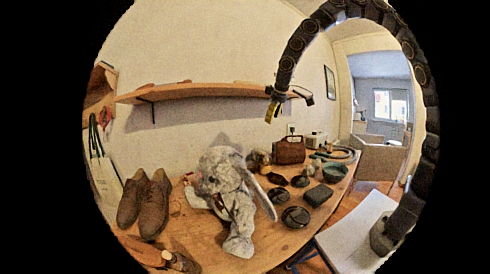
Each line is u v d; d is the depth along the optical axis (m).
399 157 0.394
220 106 0.473
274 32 0.572
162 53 0.254
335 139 1.445
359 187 0.888
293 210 0.214
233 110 0.512
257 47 0.525
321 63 0.982
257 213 0.232
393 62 0.659
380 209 0.126
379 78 1.714
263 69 0.572
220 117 0.481
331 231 0.158
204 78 0.408
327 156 0.535
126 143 0.205
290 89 0.581
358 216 0.161
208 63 0.402
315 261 0.262
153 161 0.305
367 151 0.680
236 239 0.112
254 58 0.529
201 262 0.065
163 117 0.327
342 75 1.264
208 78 0.418
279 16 0.571
